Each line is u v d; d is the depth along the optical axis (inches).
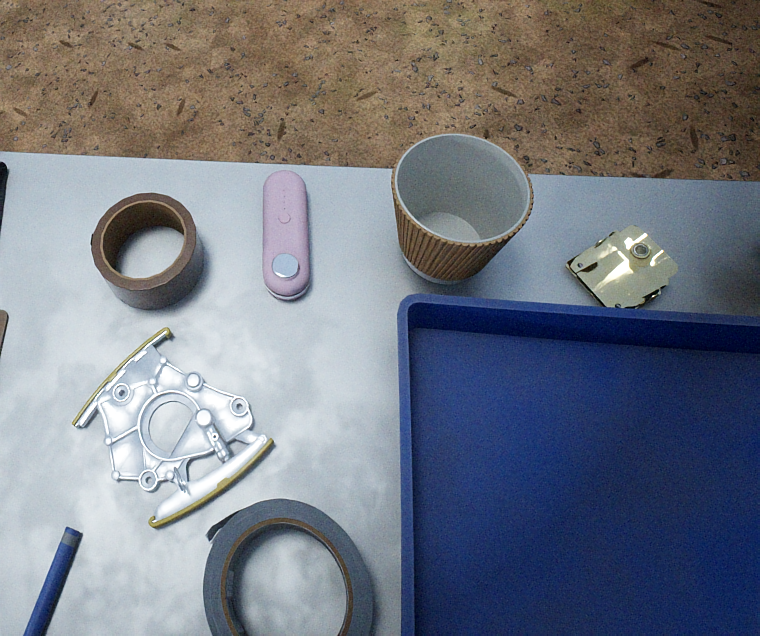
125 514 19.18
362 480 18.42
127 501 19.40
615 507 16.48
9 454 21.02
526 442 17.98
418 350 20.28
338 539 16.23
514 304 18.81
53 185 27.79
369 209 23.92
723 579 14.91
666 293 19.70
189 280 22.86
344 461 18.84
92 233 23.74
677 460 16.79
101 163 28.00
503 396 18.88
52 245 25.88
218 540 16.80
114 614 17.56
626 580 15.43
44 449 20.90
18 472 20.60
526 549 16.38
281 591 17.11
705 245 20.33
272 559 17.64
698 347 18.26
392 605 16.36
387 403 19.60
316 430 19.56
